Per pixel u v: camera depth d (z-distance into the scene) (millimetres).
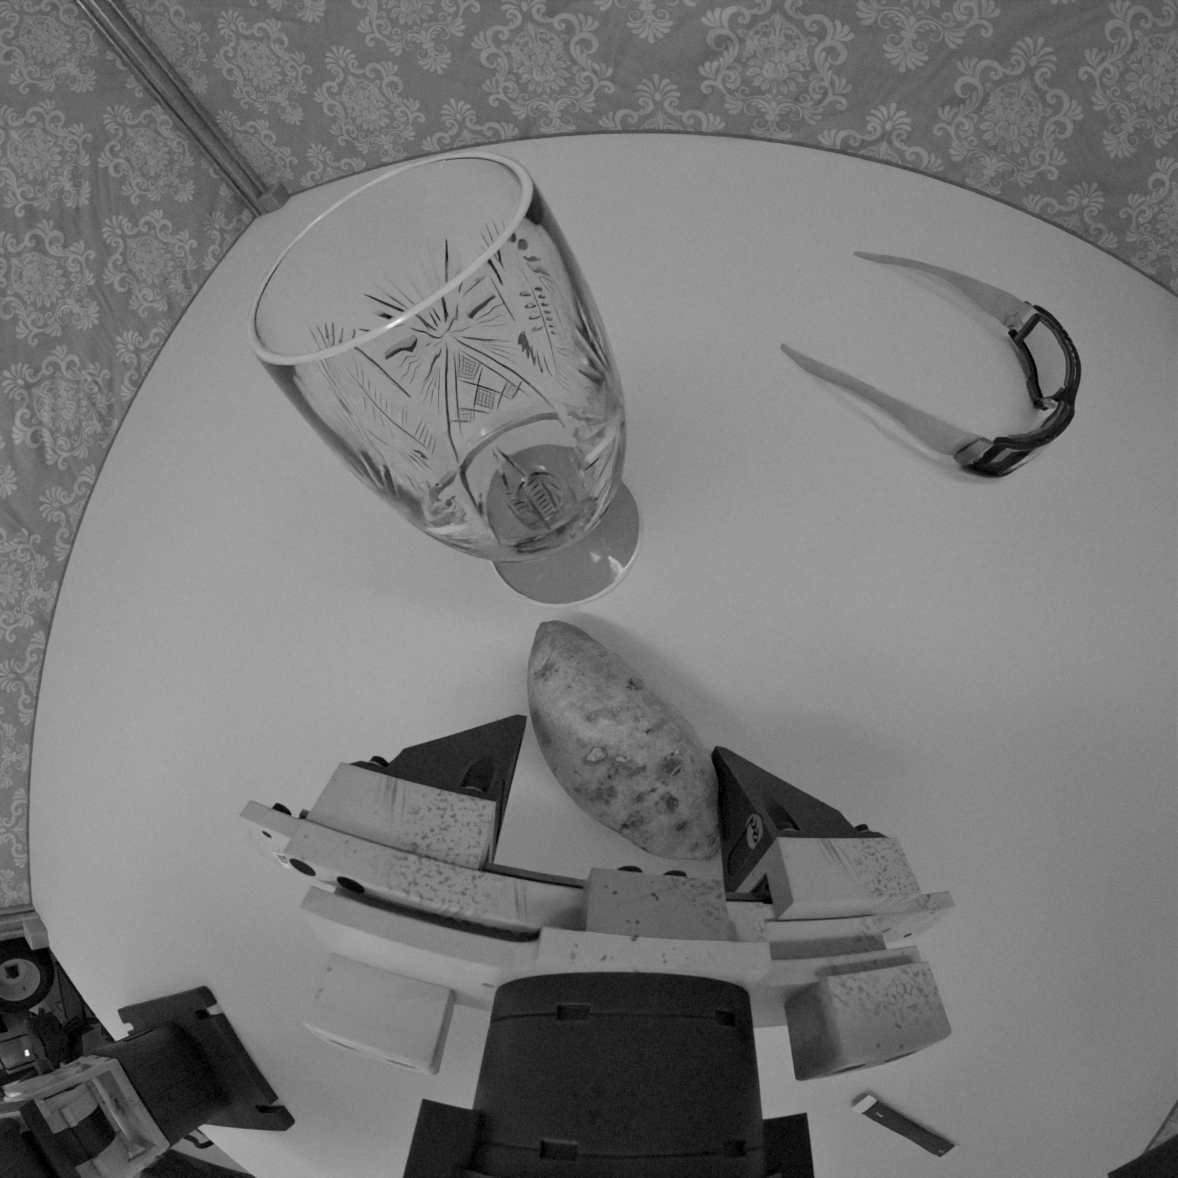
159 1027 177
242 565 266
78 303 269
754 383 225
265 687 240
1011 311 183
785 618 196
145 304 348
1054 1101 79
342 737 223
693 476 219
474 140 346
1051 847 137
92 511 348
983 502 186
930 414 176
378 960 77
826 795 174
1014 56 104
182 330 390
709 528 212
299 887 207
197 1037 180
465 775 120
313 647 239
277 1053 180
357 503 256
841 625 190
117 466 352
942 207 234
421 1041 67
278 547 262
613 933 71
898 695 177
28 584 295
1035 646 164
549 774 199
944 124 192
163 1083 133
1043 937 124
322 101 289
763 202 260
